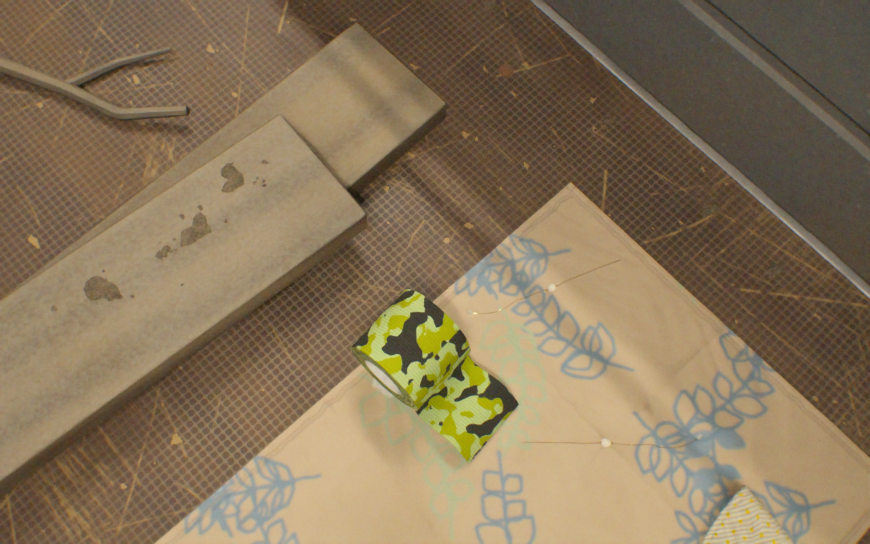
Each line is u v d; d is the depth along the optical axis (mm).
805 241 591
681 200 599
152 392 543
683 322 567
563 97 627
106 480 524
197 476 526
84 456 528
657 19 567
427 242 584
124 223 536
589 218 592
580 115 622
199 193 545
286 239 535
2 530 512
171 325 513
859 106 482
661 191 602
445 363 510
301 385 547
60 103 615
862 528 522
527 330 562
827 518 523
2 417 492
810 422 545
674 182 604
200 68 628
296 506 520
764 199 603
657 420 543
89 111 614
